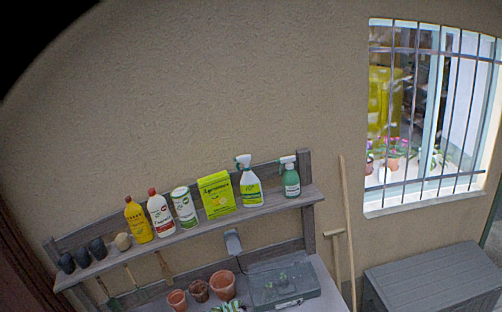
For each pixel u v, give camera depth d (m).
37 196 1.105
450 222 2.330
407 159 1.811
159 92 1.055
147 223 1.390
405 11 1.041
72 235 1.325
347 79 1.296
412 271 2.325
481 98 1.776
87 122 0.997
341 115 1.445
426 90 4.027
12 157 0.890
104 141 1.104
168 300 1.767
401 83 3.556
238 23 0.936
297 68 1.188
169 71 1.000
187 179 1.433
